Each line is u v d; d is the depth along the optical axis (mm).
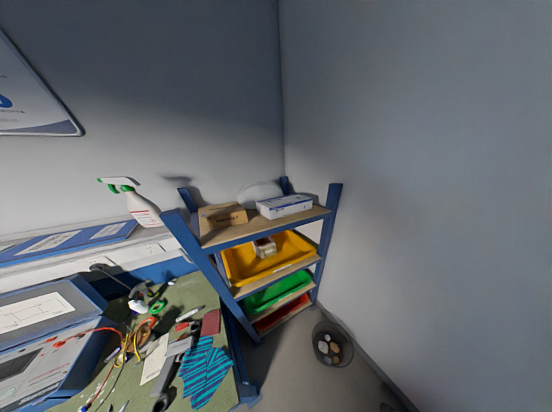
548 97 209
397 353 666
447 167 318
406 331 576
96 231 492
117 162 528
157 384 447
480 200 296
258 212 624
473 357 412
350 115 449
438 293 427
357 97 415
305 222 559
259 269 739
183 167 634
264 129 716
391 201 442
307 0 431
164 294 790
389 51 326
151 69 457
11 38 338
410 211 409
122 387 463
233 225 508
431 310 462
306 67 515
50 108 404
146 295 735
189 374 483
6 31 332
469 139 280
